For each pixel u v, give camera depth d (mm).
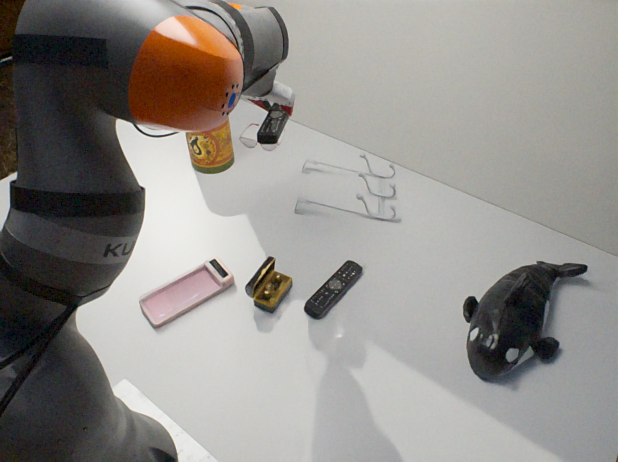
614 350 1033
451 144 1346
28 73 453
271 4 1453
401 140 1448
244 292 1145
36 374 510
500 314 989
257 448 884
